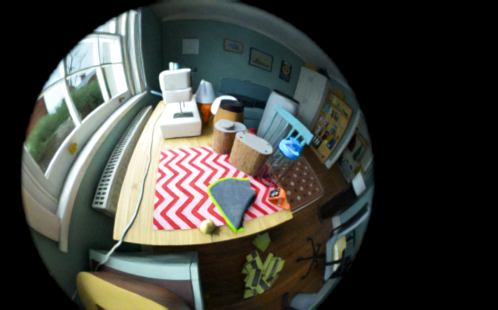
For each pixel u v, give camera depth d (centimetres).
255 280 50.3
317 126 138.8
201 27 61.1
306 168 135.1
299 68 87.6
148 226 25.7
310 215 87.6
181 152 41.1
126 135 51.1
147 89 87.5
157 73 110.4
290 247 71.4
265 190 31.5
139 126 59.6
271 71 130.2
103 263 17.4
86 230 22.8
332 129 90.8
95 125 36.2
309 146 182.5
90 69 15.6
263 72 138.3
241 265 70.2
